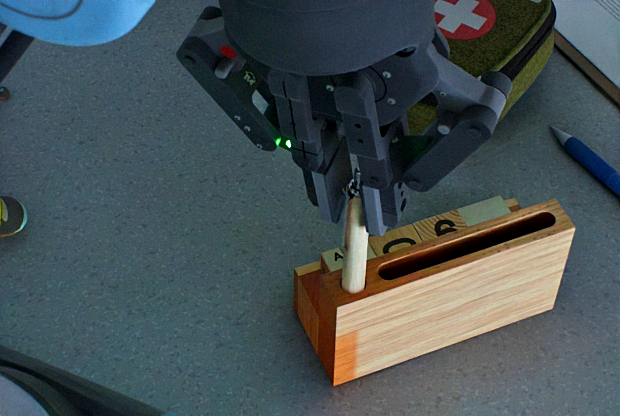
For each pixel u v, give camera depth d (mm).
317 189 512
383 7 390
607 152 719
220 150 716
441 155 456
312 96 461
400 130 487
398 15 398
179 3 797
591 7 793
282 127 475
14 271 658
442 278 578
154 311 643
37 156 711
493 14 710
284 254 668
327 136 499
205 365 622
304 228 680
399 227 681
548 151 719
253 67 462
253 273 660
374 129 453
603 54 765
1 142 718
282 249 670
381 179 485
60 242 671
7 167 705
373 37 398
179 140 720
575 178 706
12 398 327
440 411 607
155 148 716
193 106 738
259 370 621
